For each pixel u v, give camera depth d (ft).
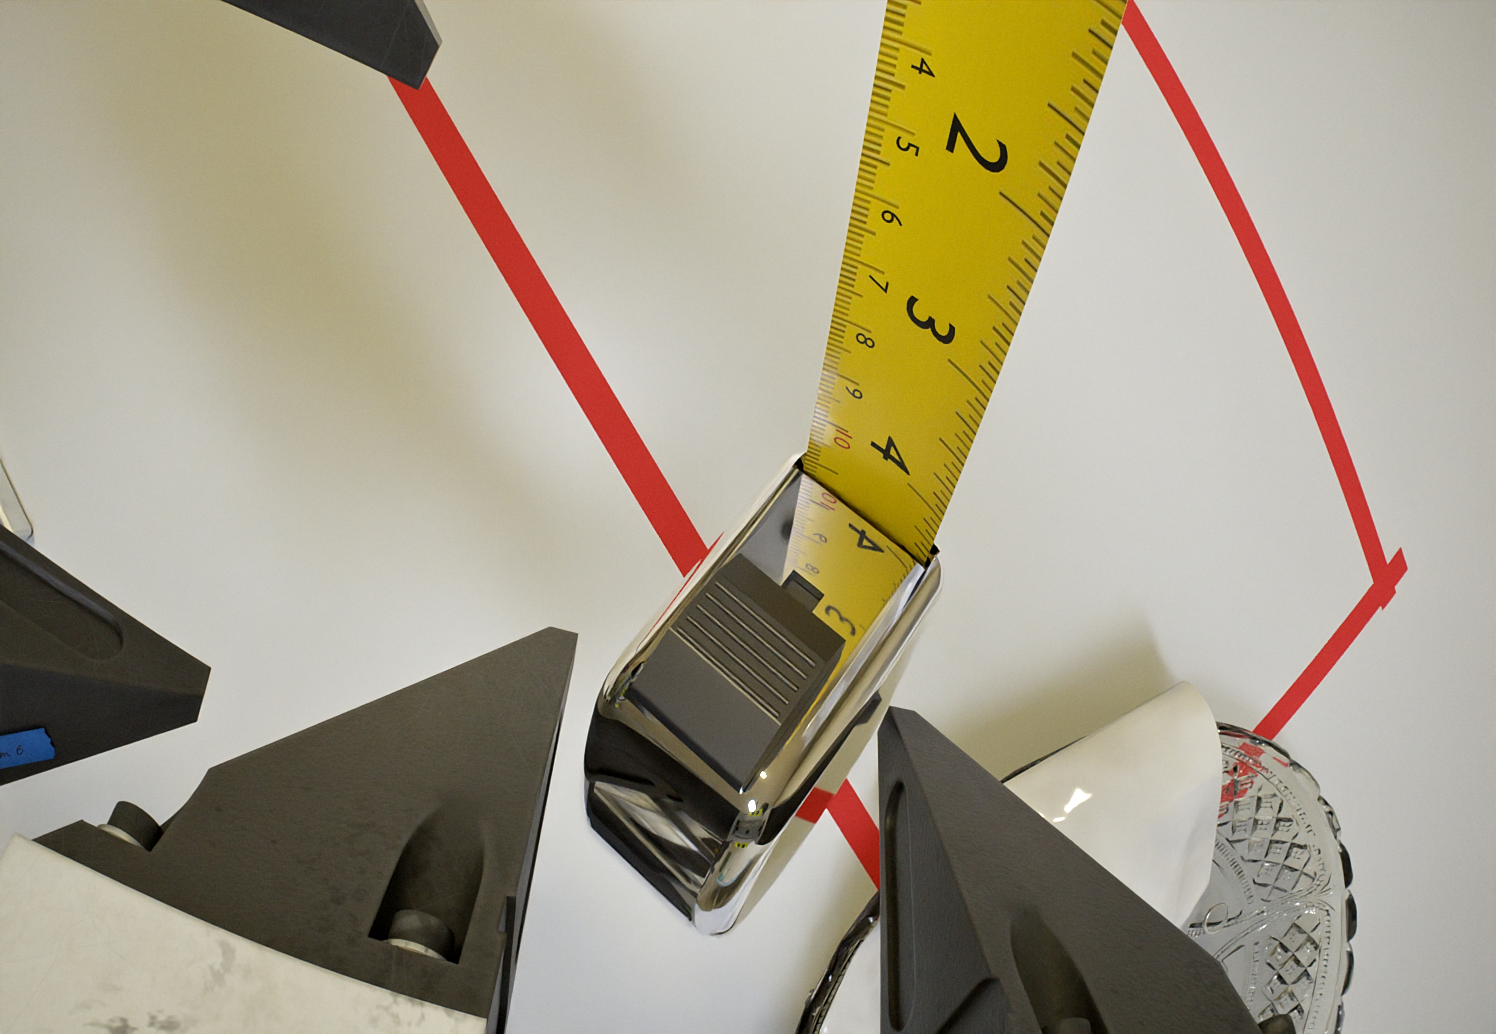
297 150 0.966
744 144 1.008
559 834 1.059
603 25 0.983
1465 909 1.206
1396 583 1.129
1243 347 1.076
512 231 0.996
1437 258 1.093
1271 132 1.055
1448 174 1.084
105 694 0.287
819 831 1.083
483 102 0.980
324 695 1.023
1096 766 0.921
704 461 1.035
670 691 0.306
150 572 0.993
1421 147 1.076
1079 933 0.280
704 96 0.999
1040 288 1.047
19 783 0.997
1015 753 1.095
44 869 0.175
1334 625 1.124
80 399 0.966
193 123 0.950
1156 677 1.103
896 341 0.303
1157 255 1.056
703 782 0.309
